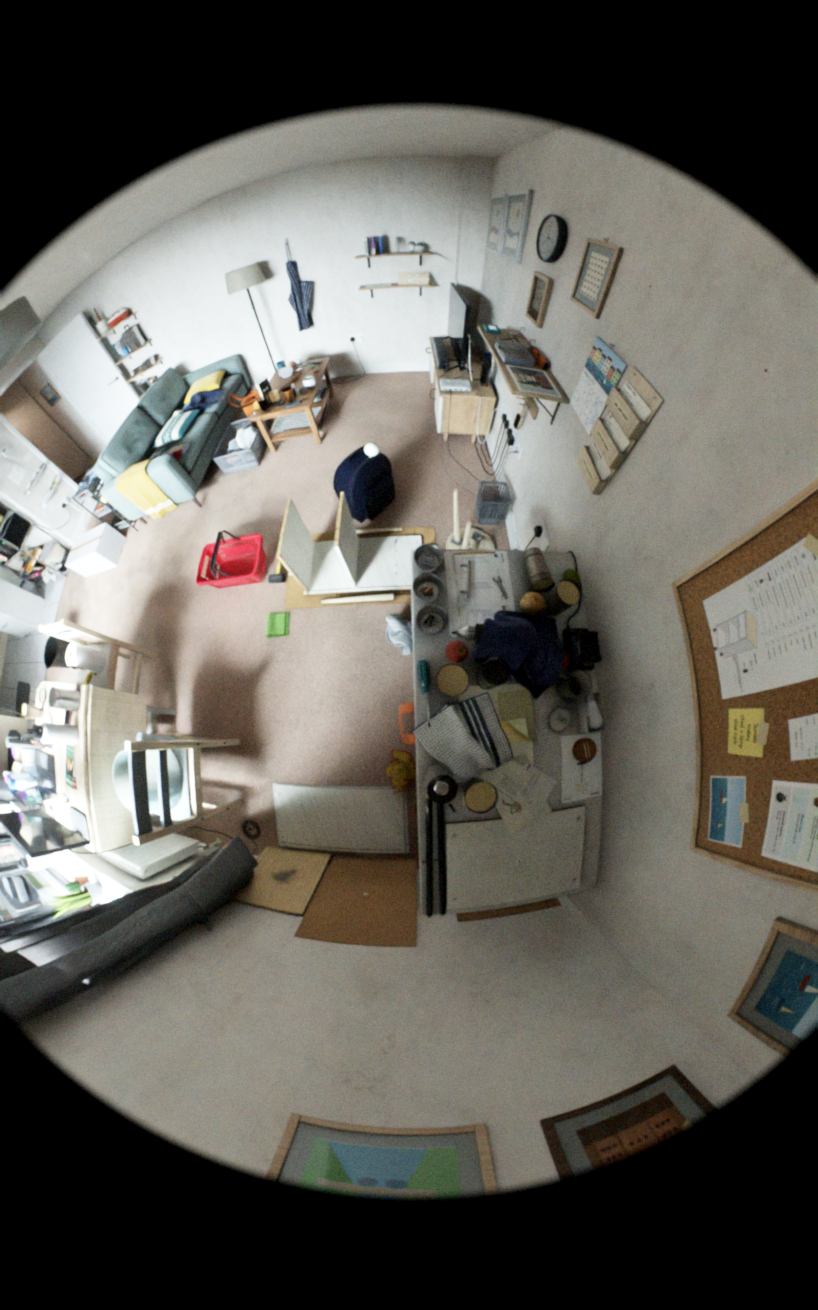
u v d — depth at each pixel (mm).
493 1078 190
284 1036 294
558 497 1117
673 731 568
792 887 132
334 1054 267
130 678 1631
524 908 931
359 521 1814
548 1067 188
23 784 633
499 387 1557
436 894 753
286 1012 383
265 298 1265
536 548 936
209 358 1702
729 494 341
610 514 785
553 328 735
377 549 1780
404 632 1599
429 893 739
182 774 1079
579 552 1017
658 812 574
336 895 1056
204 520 1907
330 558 1771
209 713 1584
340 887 1121
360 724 1576
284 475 1976
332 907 968
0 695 1561
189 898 676
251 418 1630
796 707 234
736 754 360
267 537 1845
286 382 1739
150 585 1794
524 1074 184
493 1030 349
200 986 373
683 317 218
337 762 1531
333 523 1855
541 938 720
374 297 1473
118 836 862
